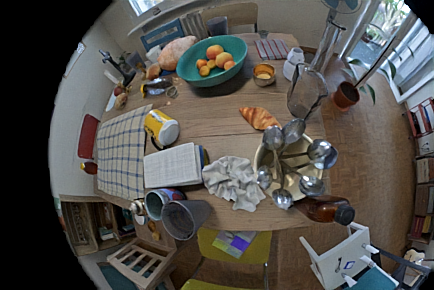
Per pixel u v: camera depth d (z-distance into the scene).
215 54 0.386
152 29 0.676
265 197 0.359
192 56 0.395
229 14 0.570
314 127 0.406
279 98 0.425
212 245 0.605
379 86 1.337
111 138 0.389
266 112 0.381
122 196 0.355
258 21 0.990
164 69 0.435
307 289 0.872
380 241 0.935
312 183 0.233
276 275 0.934
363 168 1.119
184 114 0.419
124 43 0.633
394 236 0.920
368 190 1.074
